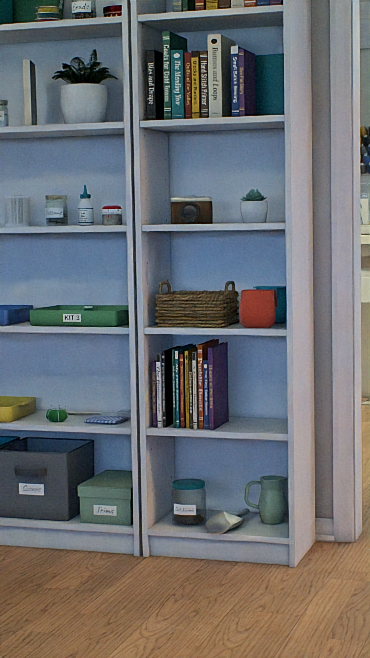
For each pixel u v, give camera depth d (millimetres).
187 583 3500
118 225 3762
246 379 3921
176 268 3956
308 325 3782
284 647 2971
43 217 4079
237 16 3578
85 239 4041
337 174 3802
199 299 3685
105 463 4096
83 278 4056
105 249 4023
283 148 3814
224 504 3983
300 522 3702
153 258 3793
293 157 3555
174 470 4017
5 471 3923
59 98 4022
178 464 4018
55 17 3789
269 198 3842
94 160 4006
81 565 3699
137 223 3683
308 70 3742
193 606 3294
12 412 3917
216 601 3333
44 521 3886
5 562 3746
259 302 3625
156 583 3505
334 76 3776
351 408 3866
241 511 3828
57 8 3793
